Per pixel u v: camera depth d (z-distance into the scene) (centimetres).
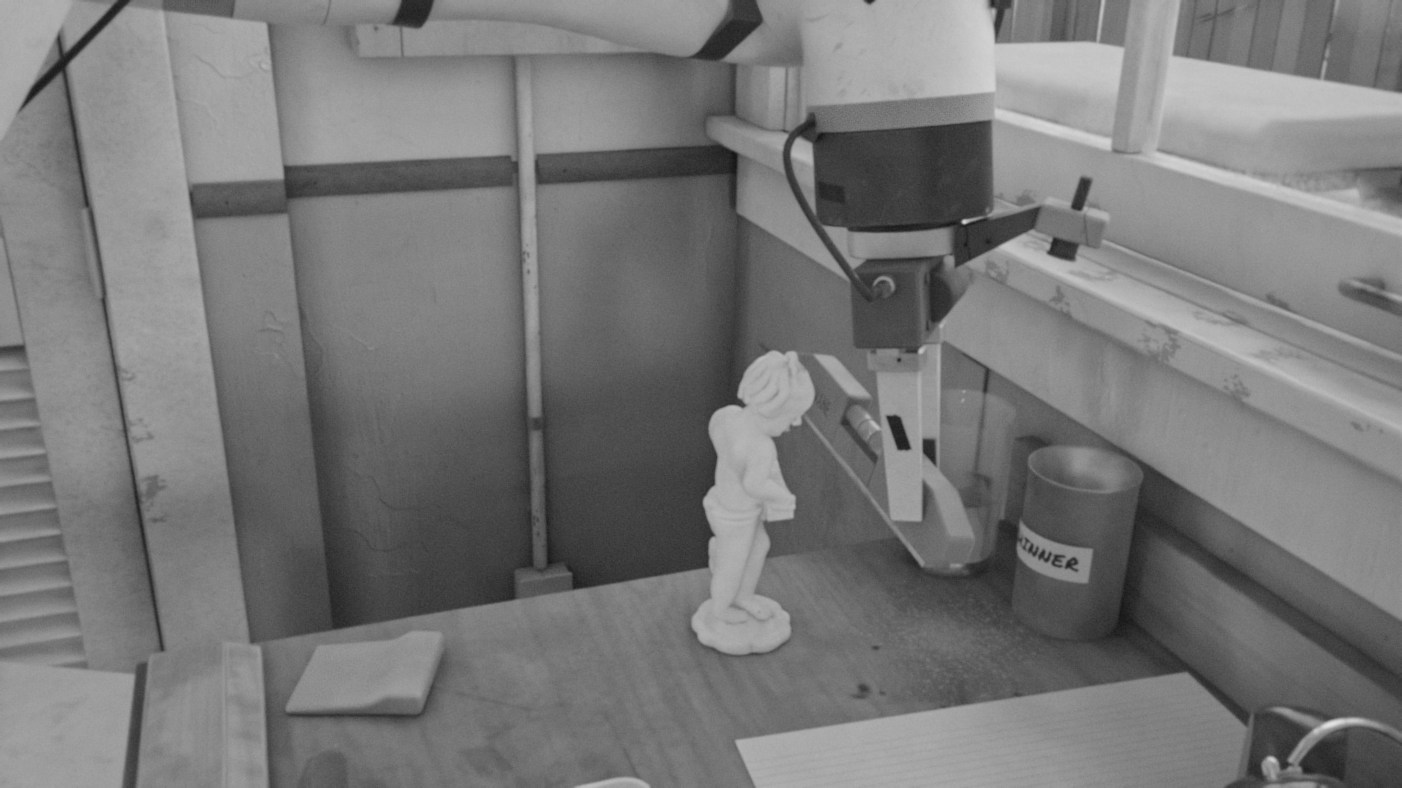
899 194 64.9
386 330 140.5
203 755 66.3
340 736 70.5
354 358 140.3
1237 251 78.4
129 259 120.1
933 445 75.6
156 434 126.9
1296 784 47.1
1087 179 65.3
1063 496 77.8
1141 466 83.9
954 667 78.0
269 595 139.5
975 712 73.5
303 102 128.9
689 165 145.1
